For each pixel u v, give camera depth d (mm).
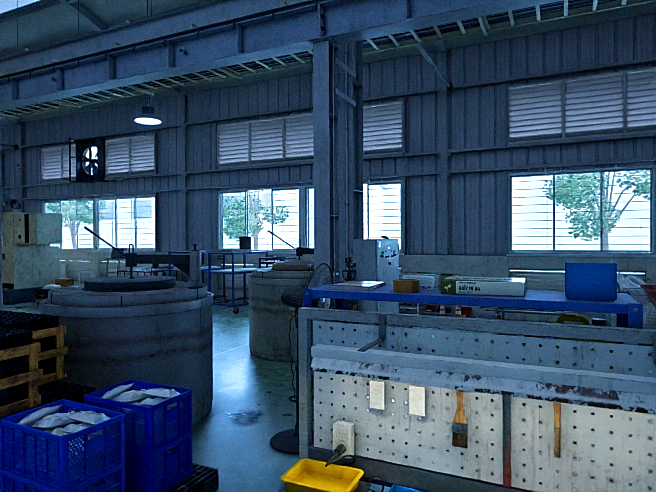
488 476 1668
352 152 6145
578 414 1547
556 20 10189
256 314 7521
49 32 12784
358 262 6038
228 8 7169
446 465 1732
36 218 13984
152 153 15484
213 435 4568
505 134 10783
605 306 1569
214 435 4568
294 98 13263
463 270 11192
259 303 7460
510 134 10816
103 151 16268
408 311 11285
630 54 9872
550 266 10401
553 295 1786
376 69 12232
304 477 1834
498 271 10860
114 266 16226
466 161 11310
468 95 11264
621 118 9896
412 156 11853
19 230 14288
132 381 3732
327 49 5510
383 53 11905
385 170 12156
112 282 4732
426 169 11707
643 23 9770
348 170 6171
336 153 5746
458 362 1487
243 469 3891
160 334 4521
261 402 5481
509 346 1635
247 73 8007
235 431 4660
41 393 3713
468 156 11278
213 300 5324
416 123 11802
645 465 1470
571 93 10259
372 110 12247
